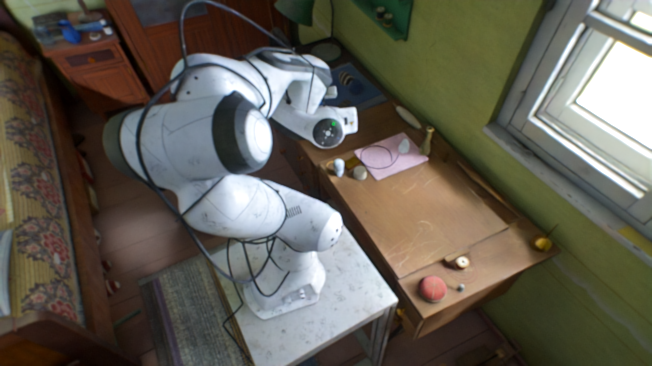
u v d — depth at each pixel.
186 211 0.552
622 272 1.070
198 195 0.554
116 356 1.556
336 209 1.544
